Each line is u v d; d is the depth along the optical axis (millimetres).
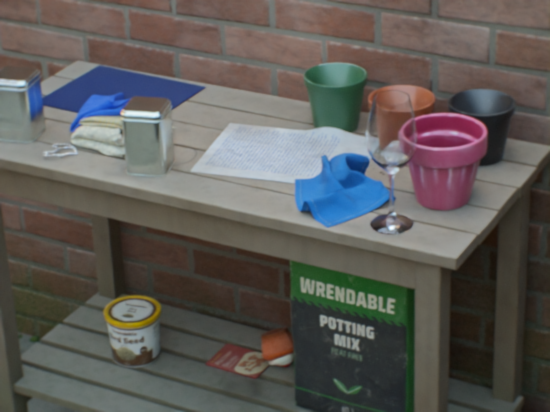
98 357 3183
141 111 2659
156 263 3378
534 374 3018
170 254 3346
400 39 2838
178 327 3268
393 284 2754
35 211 3487
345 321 2834
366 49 2882
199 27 3048
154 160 2690
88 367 3142
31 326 3659
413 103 2767
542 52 2710
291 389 3046
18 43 3296
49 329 3633
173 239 3325
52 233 3490
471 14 2746
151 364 3144
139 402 3024
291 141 2816
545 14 2678
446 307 2517
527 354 3002
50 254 3525
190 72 3105
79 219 3435
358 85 2785
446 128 2603
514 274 2849
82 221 3433
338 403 2928
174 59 3114
